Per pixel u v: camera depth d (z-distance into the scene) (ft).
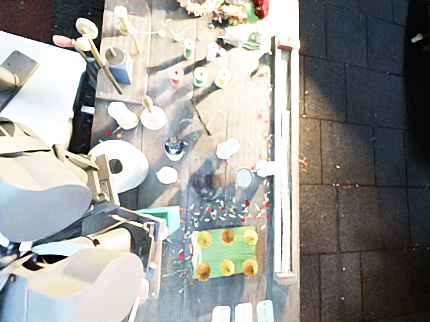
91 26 1.108
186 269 1.885
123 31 1.871
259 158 2.198
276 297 2.104
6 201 0.352
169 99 2.008
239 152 2.145
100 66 1.367
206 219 1.981
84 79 1.855
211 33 2.189
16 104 1.630
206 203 2.006
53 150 0.633
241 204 2.097
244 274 2.038
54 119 1.688
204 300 1.917
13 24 3.751
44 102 1.681
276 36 2.352
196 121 2.057
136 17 1.938
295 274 2.086
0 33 1.647
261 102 2.267
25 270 0.455
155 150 1.929
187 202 2.008
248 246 2.060
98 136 1.814
